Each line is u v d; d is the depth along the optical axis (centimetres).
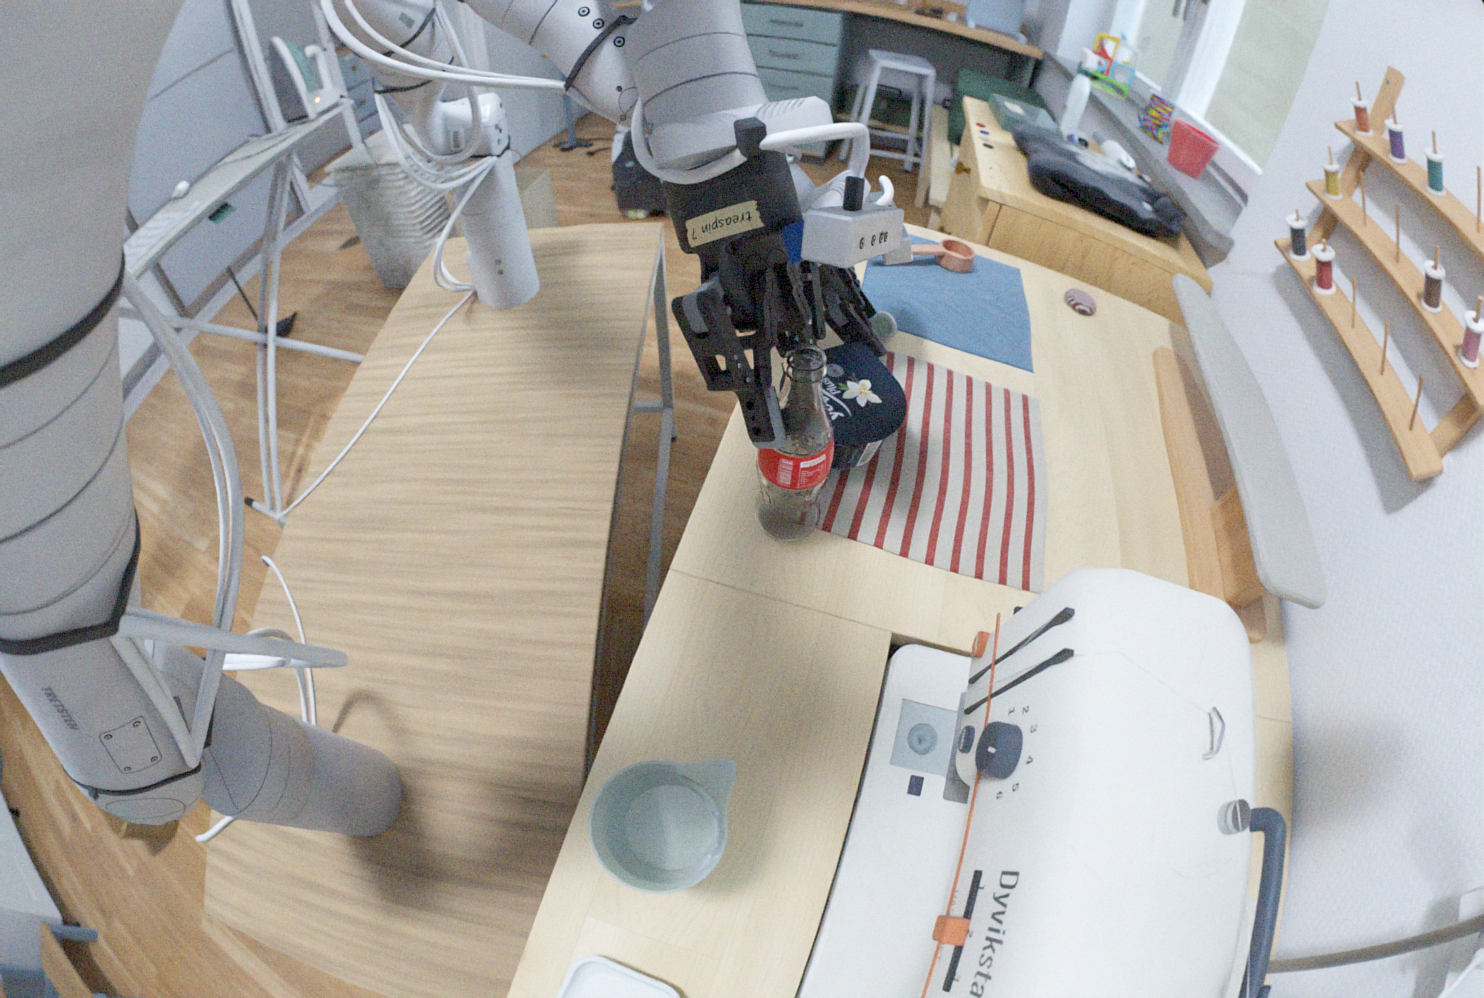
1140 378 57.3
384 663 49.4
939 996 16.2
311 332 172.2
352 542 56.6
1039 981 12.2
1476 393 13.3
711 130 21.4
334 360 162.4
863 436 41.9
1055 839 15.4
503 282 74.5
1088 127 116.8
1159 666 17.5
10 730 71.6
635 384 73.7
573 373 70.8
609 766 34.5
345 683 47.9
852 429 42.2
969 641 39.6
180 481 134.3
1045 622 21.7
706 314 27.1
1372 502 29.2
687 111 24.2
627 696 37.2
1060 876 14.3
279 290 191.8
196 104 122.0
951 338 57.9
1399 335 24.5
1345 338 30.6
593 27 26.5
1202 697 16.6
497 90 203.0
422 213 151.5
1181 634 18.2
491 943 36.2
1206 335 47.3
